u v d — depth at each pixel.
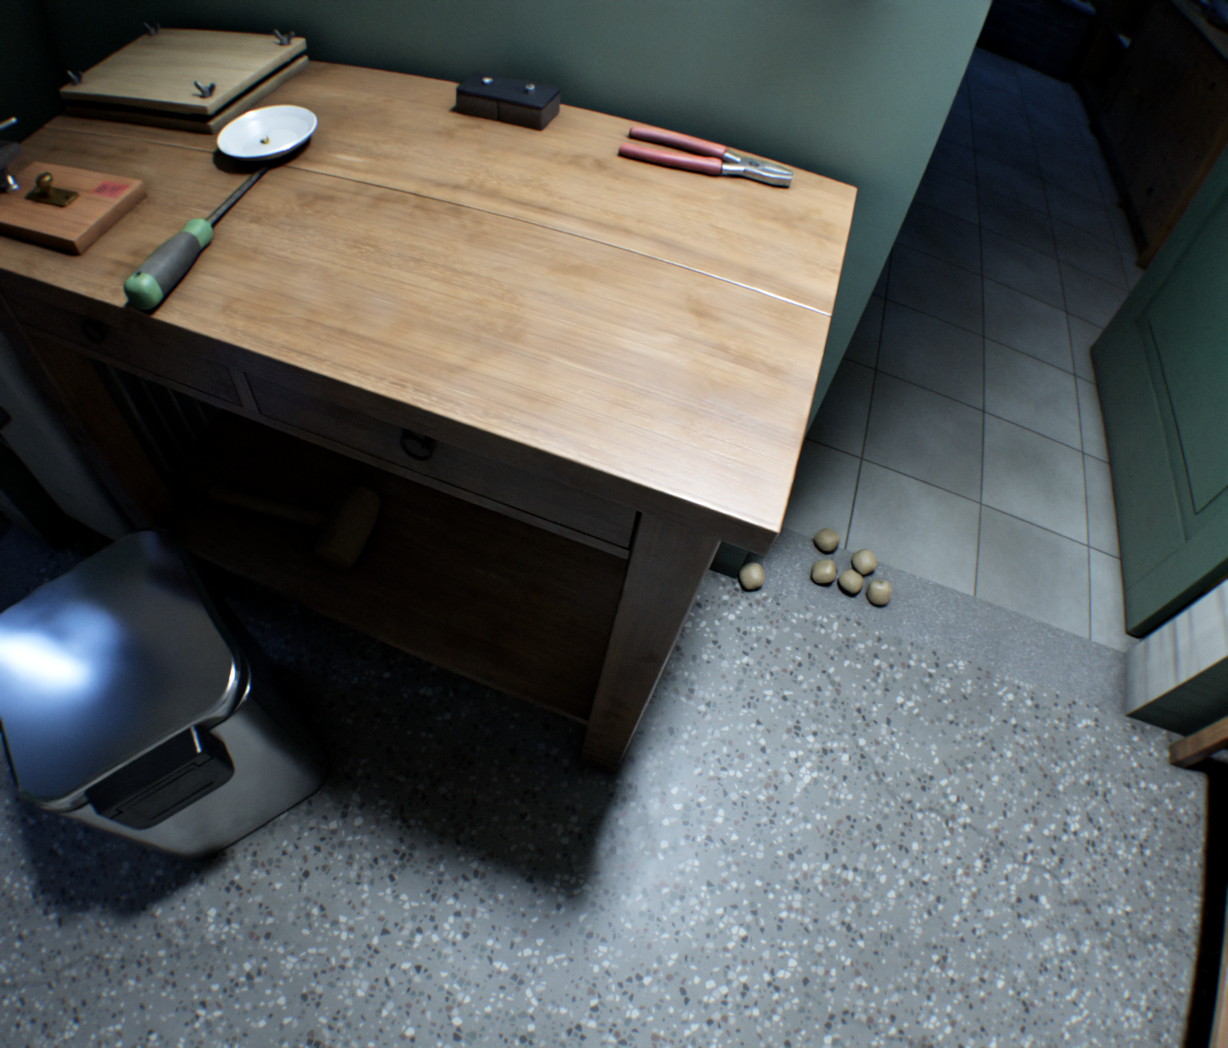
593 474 0.489
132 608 0.796
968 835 1.151
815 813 1.167
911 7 0.553
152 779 0.701
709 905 1.075
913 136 0.653
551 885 1.078
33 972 0.879
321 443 0.663
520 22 0.700
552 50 0.717
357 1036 0.919
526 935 1.032
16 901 0.938
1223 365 1.246
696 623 1.350
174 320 0.533
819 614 1.377
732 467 0.492
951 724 1.267
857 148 0.687
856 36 0.596
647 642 0.732
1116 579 1.473
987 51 3.284
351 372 0.513
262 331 0.531
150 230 0.596
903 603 1.403
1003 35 3.197
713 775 1.196
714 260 0.613
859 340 1.813
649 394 0.522
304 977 0.959
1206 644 1.100
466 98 0.708
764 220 0.655
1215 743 1.112
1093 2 3.031
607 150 0.701
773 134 0.711
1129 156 2.435
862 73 0.623
